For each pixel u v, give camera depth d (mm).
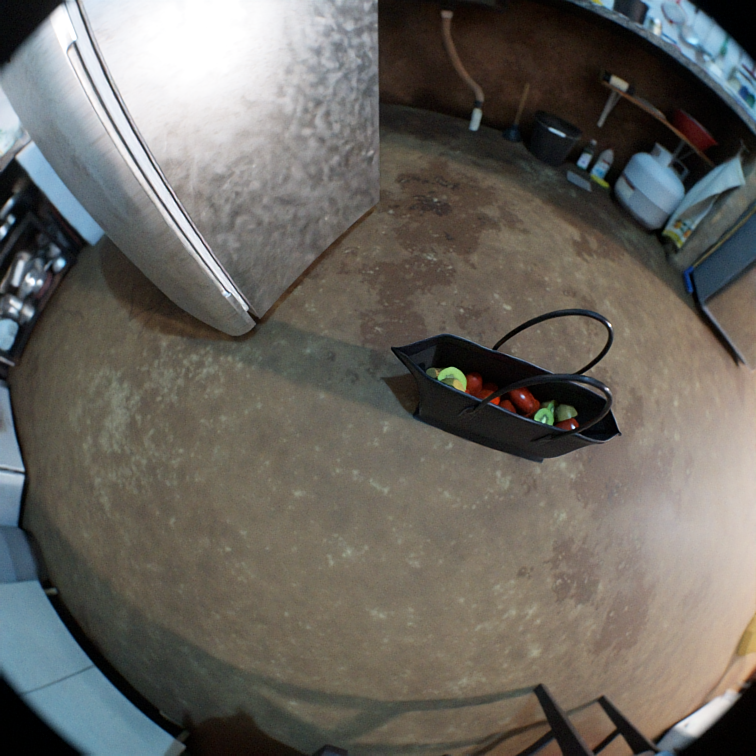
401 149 1016
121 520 489
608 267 783
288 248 591
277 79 259
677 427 565
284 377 639
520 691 323
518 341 668
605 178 1031
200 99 197
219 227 391
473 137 1106
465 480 555
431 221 820
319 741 259
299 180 479
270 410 611
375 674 383
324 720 305
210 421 600
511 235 808
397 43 852
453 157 997
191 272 400
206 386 631
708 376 624
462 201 866
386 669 389
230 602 443
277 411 610
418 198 866
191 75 155
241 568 480
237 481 553
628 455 551
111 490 517
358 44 289
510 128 1079
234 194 373
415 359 509
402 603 460
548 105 860
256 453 576
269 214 475
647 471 529
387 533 519
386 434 593
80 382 635
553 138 882
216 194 342
